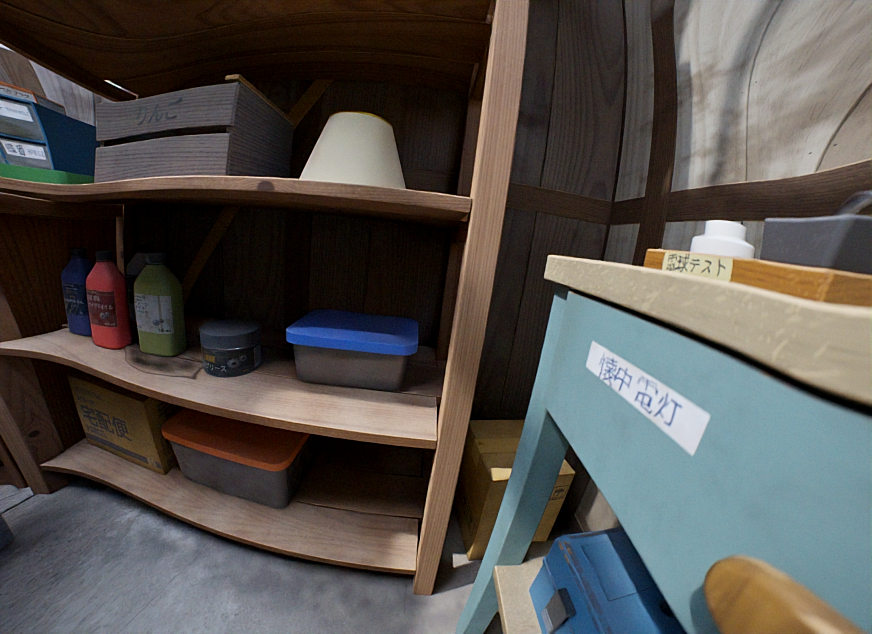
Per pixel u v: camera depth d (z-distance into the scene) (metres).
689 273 0.203
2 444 0.472
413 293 0.811
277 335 0.763
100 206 0.594
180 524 0.552
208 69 0.559
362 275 0.799
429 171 0.737
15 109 0.508
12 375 0.433
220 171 0.425
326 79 0.666
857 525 0.053
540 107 0.701
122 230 0.701
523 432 0.343
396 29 0.460
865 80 0.222
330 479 0.725
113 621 0.351
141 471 0.561
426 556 0.502
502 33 0.309
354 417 0.466
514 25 0.306
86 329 0.509
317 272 0.796
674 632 0.165
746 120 0.323
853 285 0.095
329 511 0.626
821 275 0.097
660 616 0.176
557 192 0.751
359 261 0.791
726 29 0.333
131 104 0.374
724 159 0.387
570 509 0.752
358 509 0.648
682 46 0.432
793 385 0.068
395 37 0.486
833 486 0.055
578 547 0.269
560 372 0.256
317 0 0.369
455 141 0.721
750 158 0.328
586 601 0.208
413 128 0.713
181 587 0.407
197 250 0.775
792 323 0.068
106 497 0.523
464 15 0.404
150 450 0.562
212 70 0.568
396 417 0.483
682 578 0.088
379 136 0.468
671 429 0.125
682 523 0.101
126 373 0.437
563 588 0.241
